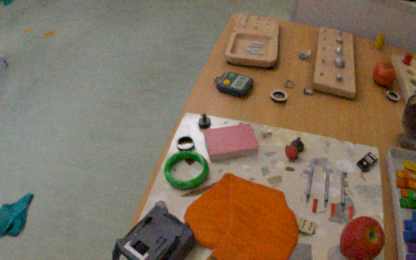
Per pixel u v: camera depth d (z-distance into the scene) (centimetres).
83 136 163.4
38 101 182.5
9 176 145.9
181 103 179.4
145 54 211.3
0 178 144.9
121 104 178.8
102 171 149.7
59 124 169.1
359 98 71.9
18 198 138.1
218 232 49.3
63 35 238.0
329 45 81.5
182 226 45.8
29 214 133.2
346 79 72.0
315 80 70.8
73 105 178.9
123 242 42.4
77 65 205.8
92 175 148.1
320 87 71.0
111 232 130.9
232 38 79.9
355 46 87.5
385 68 71.7
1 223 125.1
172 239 43.1
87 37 231.7
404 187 55.9
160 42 221.3
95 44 223.3
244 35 82.3
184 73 196.9
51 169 149.5
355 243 43.4
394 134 65.3
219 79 70.4
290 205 53.7
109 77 195.2
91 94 184.9
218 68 76.2
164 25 238.7
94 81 193.0
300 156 60.1
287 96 70.6
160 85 189.3
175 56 209.2
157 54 211.0
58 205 137.2
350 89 69.7
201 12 254.1
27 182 144.1
